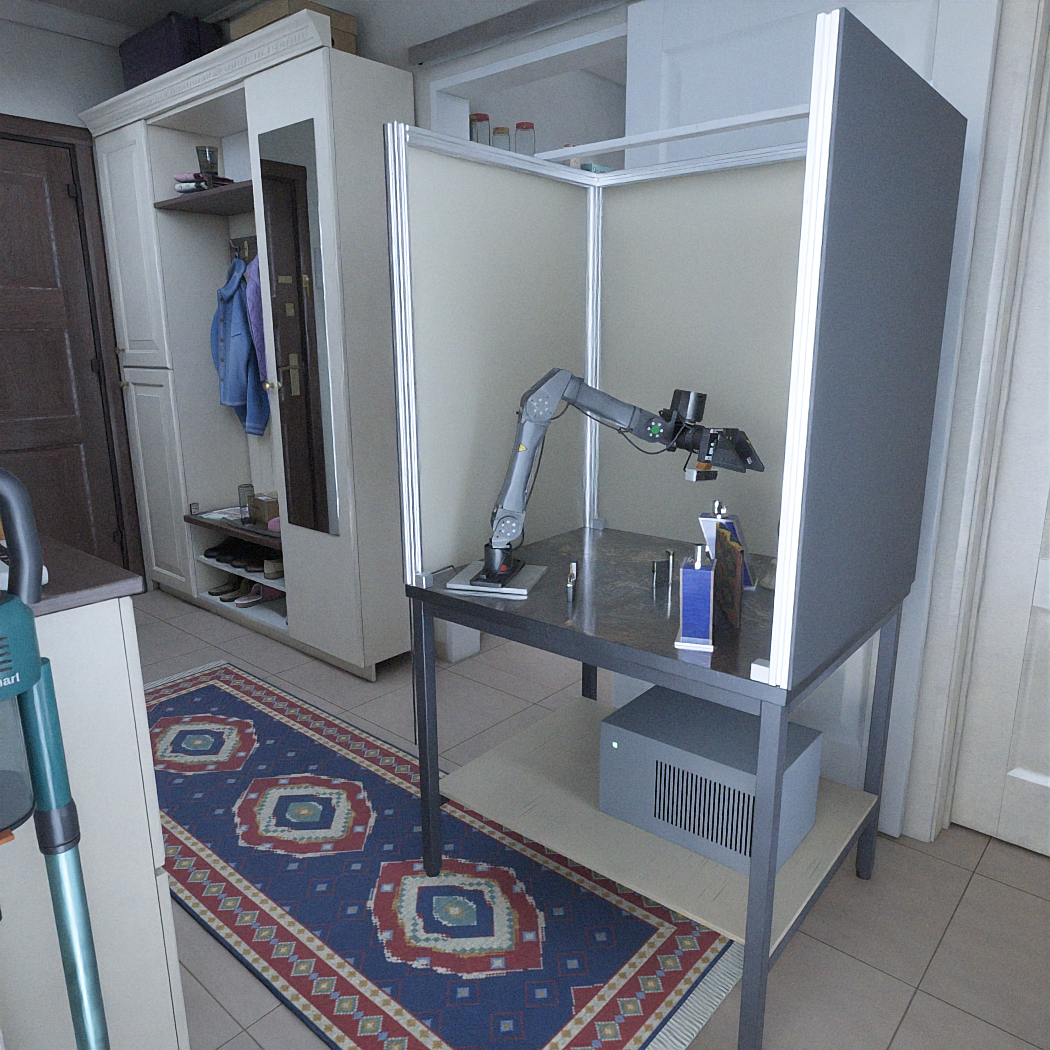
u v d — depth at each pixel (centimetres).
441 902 180.3
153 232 333.9
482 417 184.2
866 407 128.2
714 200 184.6
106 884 112.4
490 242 177.8
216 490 371.8
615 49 228.1
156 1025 121.7
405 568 171.6
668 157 210.0
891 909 178.4
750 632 143.4
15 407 348.9
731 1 191.2
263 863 194.1
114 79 358.4
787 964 163.0
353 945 167.8
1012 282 173.3
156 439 367.0
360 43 284.5
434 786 183.7
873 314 124.1
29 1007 106.9
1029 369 179.0
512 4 239.1
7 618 80.7
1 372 343.0
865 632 149.7
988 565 191.8
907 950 166.5
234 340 344.7
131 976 117.4
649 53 207.3
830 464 118.7
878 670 176.5
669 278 195.4
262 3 316.7
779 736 123.7
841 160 104.6
